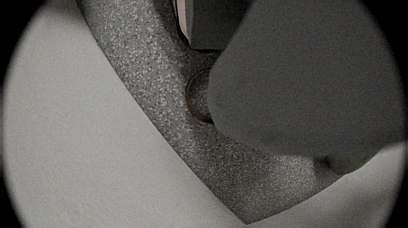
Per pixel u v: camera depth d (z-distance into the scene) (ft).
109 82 0.389
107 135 0.305
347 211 0.403
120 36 0.373
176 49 0.395
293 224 0.604
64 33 0.225
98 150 0.261
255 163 0.559
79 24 0.296
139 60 0.414
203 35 0.185
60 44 0.211
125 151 0.338
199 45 0.215
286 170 0.567
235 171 0.584
